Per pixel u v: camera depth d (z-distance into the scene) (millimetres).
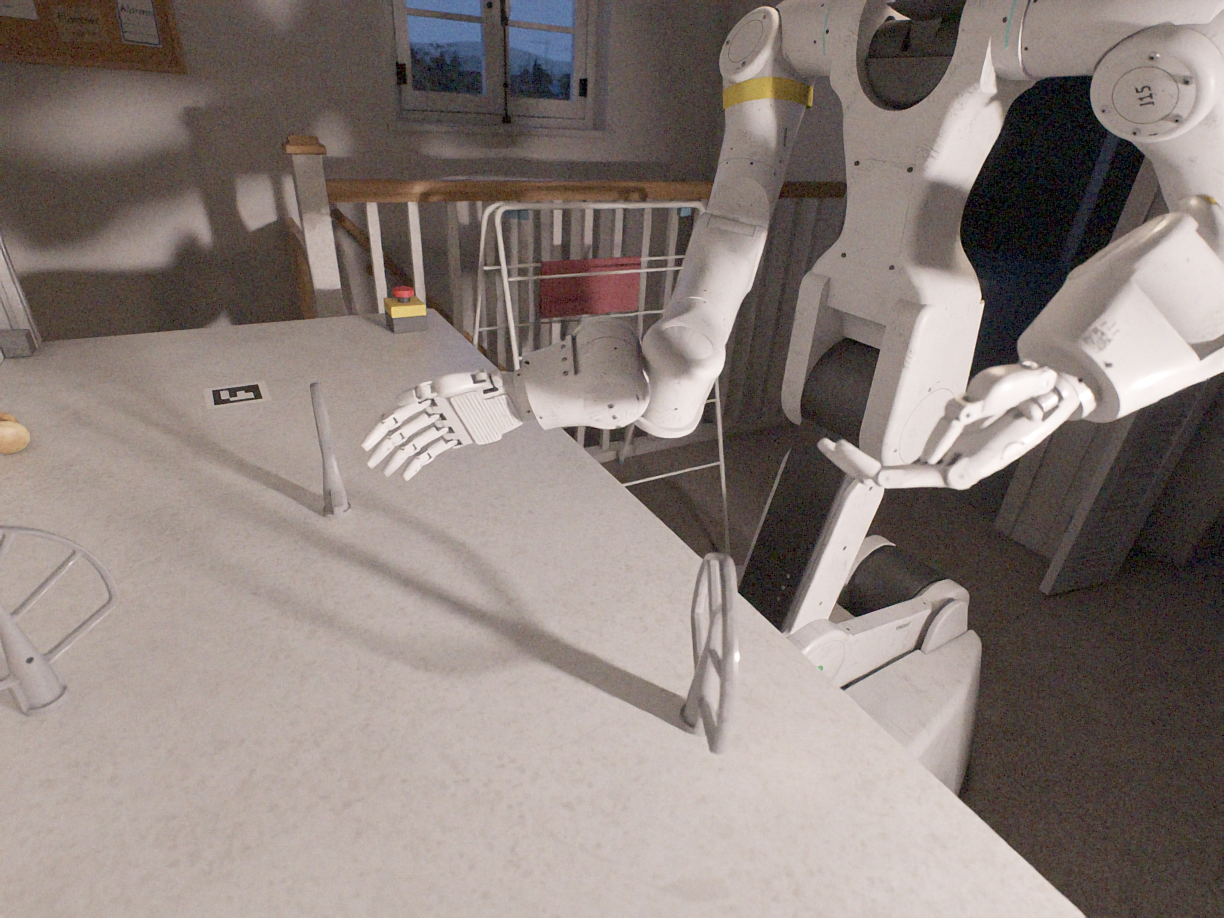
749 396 3252
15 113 1978
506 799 448
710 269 773
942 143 689
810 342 908
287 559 662
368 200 1731
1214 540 2133
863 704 1059
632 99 2863
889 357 806
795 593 982
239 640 562
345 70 2322
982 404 390
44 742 466
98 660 534
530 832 429
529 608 618
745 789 465
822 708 532
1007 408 395
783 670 566
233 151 2273
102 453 826
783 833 438
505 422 673
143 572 632
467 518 744
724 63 868
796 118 870
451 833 425
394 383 1076
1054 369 423
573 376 616
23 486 751
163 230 2279
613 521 755
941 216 766
